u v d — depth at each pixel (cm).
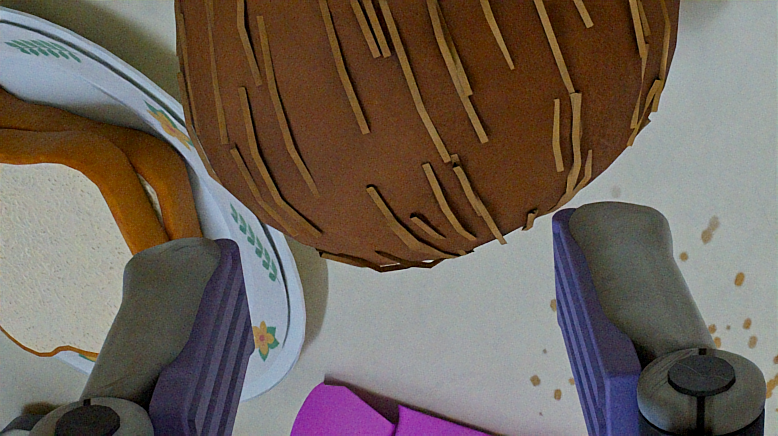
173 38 36.9
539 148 22.6
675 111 31.1
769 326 33.9
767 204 31.6
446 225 23.2
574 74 22.4
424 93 21.5
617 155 25.1
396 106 21.6
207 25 23.2
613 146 24.3
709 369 11.7
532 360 38.6
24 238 40.3
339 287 40.3
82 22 38.1
